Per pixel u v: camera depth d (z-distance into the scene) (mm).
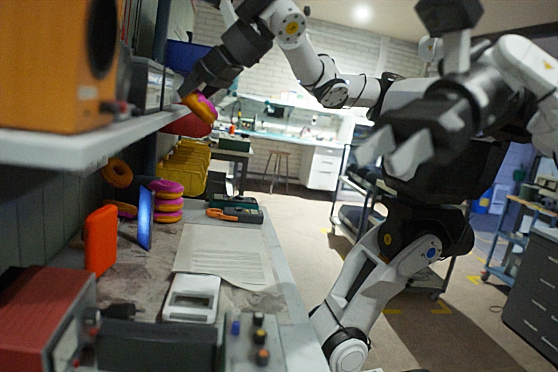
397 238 872
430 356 1792
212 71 670
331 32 4712
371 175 2932
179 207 986
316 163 4462
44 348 324
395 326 2037
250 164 4988
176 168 1449
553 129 415
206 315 571
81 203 852
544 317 1909
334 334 862
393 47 4926
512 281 2632
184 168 1452
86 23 257
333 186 4593
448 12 369
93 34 282
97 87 308
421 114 371
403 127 392
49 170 272
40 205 627
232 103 4716
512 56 399
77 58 255
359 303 868
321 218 3914
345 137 4742
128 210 923
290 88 4810
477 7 361
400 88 839
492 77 394
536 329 1949
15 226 540
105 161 905
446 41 404
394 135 421
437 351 1842
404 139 410
